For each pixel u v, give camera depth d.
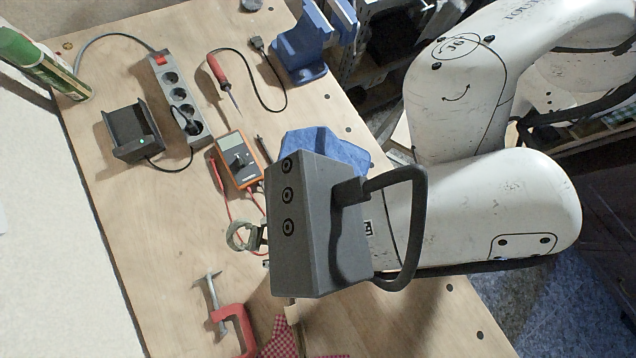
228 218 0.519
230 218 0.517
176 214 0.508
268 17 0.692
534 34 0.130
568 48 0.179
